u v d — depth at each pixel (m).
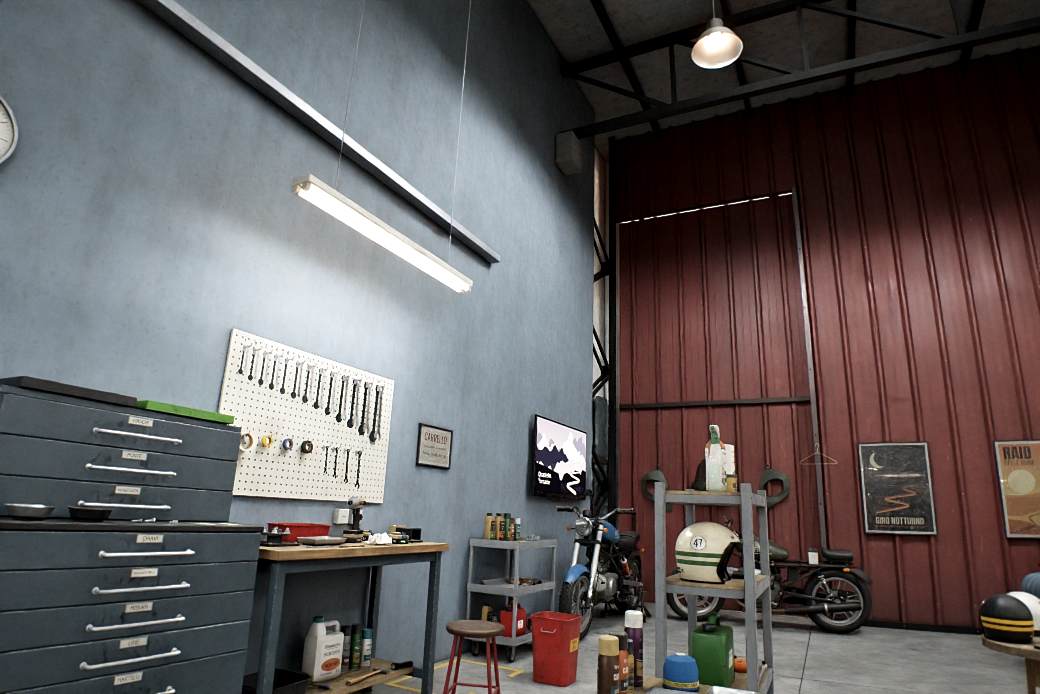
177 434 2.371
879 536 6.436
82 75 2.416
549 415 6.381
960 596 5.951
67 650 1.769
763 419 7.459
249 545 2.405
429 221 4.667
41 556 1.736
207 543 2.239
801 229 7.667
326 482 3.466
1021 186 6.602
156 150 2.701
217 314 2.933
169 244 2.730
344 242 3.793
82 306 2.366
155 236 2.671
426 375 4.467
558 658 3.848
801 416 7.280
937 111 7.200
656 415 8.127
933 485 6.318
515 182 6.110
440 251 4.772
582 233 7.778
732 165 8.346
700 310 8.215
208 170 2.944
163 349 2.666
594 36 7.273
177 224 2.774
